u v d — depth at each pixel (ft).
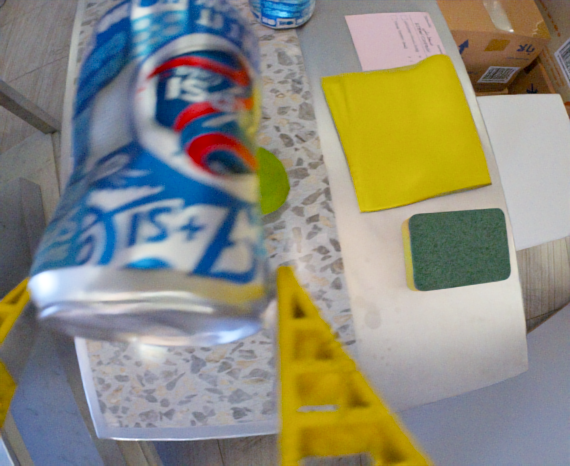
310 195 1.151
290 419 0.227
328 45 1.226
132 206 0.263
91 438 2.395
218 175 0.303
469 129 1.096
